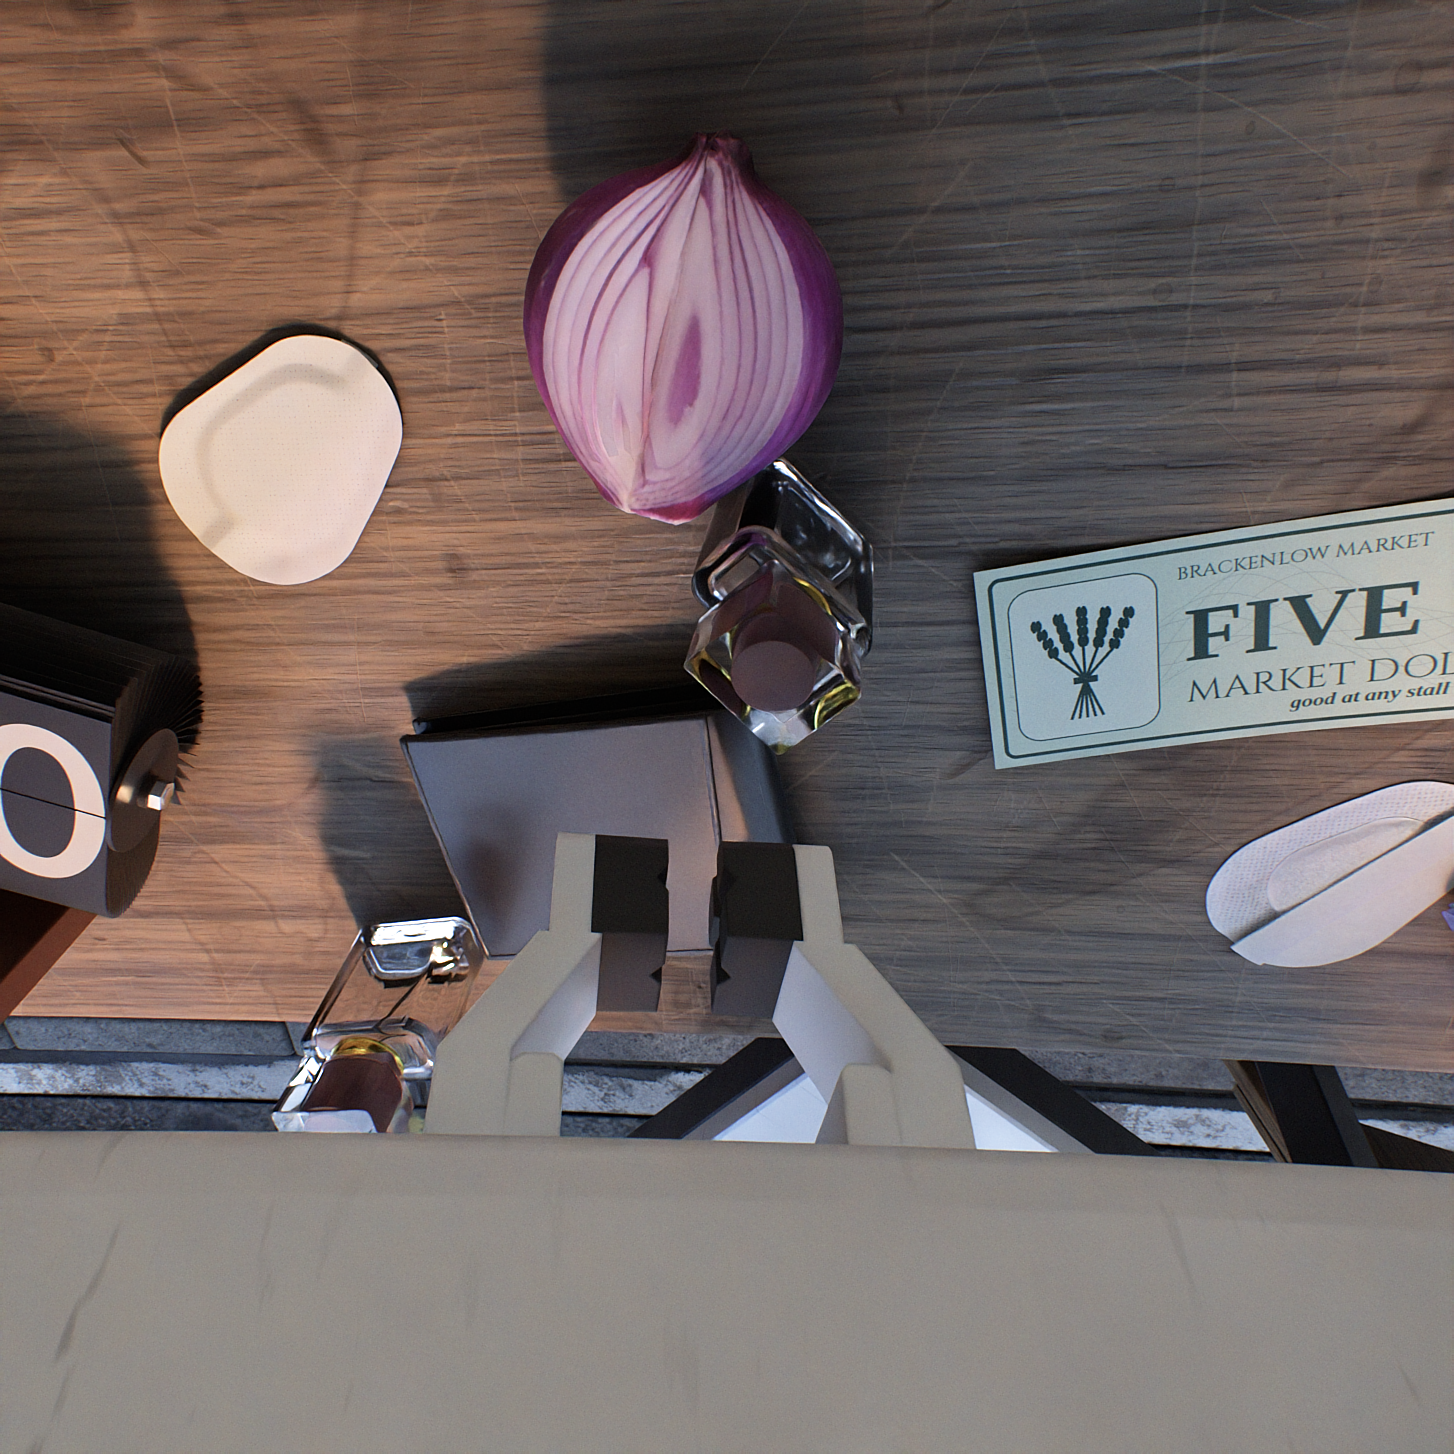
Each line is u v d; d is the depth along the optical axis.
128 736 0.340
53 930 0.399
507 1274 0.107
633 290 0.256
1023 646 0.338
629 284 0.254
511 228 0.298
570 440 0.268
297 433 0.331
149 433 0.340
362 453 0.332
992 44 0.266
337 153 0.294
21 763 0.336
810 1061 0.152
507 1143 0.116
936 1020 0.424
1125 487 0.314
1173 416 0.303
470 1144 0.116
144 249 0.313
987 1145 0.493
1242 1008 0.404
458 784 0.374
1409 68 0.261
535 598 0.353
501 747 0.362
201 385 0.330
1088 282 0.289
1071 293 0.291
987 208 0.283
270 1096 1.960
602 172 0.289
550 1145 0.116
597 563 0.344
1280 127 0.268
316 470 0.336
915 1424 0.102
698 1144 0.118
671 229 0.254
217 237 0.309
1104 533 0.321
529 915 0.399
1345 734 0.345
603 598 0.350
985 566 0.330
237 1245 0.106
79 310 0.324
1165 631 0.333
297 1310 0.103
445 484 0.337
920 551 0.330
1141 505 0.316
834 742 0.367
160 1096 2.000
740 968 0.151
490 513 0.340
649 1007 0.157
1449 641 0.325
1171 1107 1.723
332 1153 0.113
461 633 0.362
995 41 0.266
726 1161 0.117
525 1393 0.100
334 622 0.366
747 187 0.247
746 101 0.277
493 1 0.273
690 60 0.274
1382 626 0.325
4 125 0.302
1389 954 0.384
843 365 0.306
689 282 0.260
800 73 0.273
